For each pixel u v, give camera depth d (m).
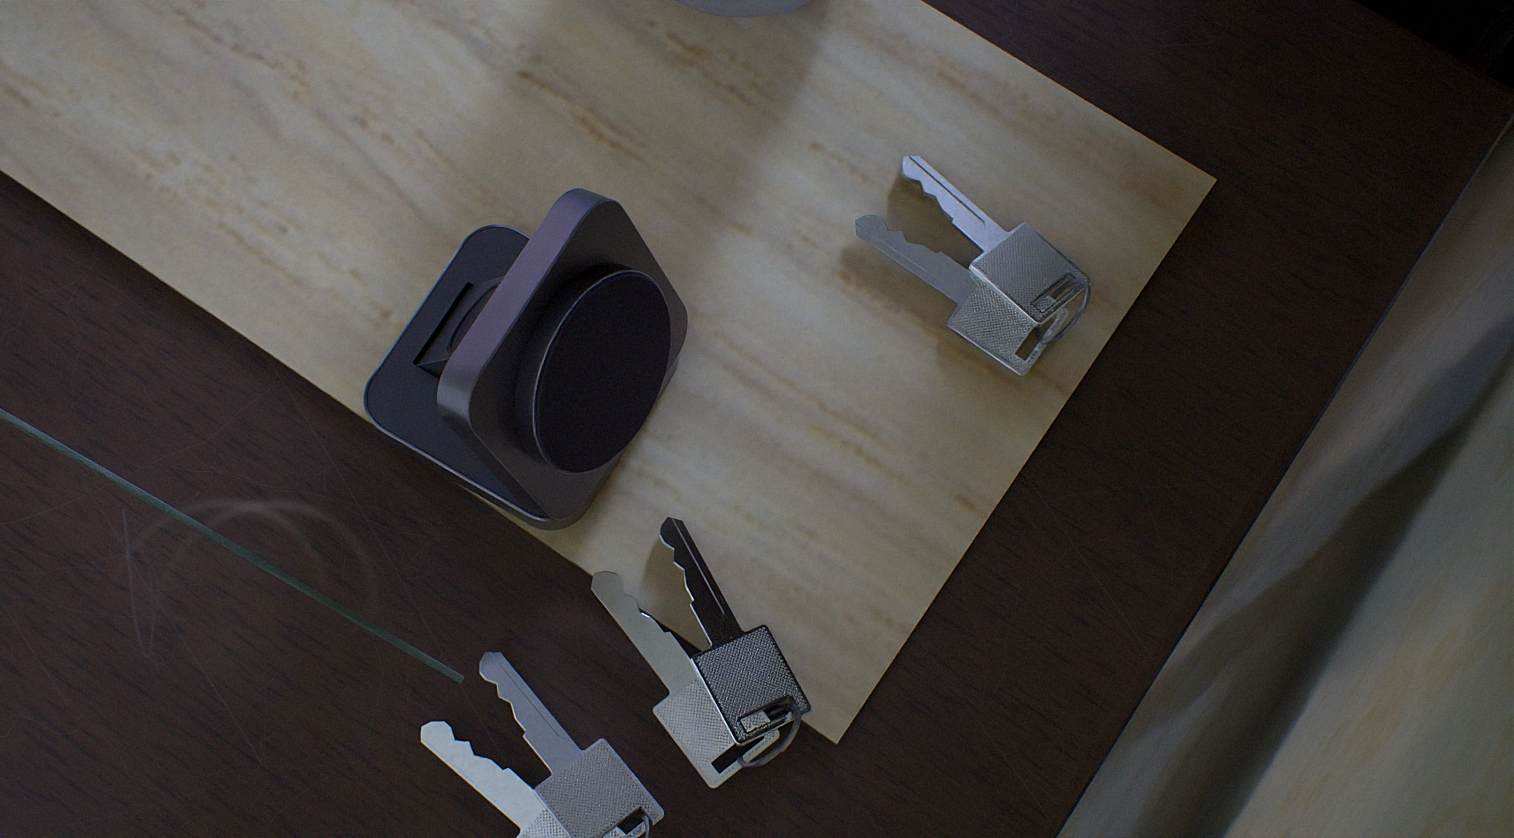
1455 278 0.885
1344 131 0.616
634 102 0.613
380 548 0.572
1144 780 0.803
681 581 0.567
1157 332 0.595
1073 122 0.613
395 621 0.565
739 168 0.607
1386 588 0.570
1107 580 0.571
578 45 0.619
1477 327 0.727
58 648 0.562
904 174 0.603
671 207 0.602
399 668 0.561
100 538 0.572
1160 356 0.592
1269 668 0.679
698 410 0.583
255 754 0.553
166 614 0.565
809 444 0.580
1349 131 0.616
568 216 0.511
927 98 0.615
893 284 0.596
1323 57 0.623
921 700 0.560
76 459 0.503
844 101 0.614
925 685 0.561
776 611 0.564
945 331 0.591
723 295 0.594
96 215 0.599
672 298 0.557
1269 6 0.629
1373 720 0.479
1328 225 0.606
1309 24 0.627
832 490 0.576
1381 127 0.616
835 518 0.573
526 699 0.555
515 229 0.587
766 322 0.591
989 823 0.550
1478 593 0.460
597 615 0.566
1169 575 0.572
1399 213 0.607
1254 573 0.891
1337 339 0.595
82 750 0.553
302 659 0.561
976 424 0.582
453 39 0.619
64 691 0.558
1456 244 0.970
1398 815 0.404
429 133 0.609
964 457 0.579
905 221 0.602
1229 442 0.584
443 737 0.551
